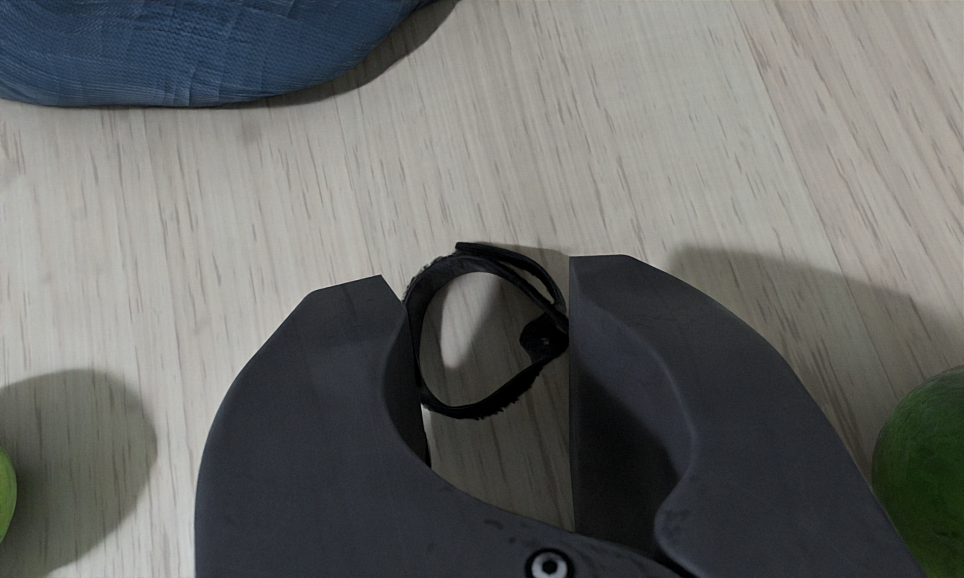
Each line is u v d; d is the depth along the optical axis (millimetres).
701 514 73
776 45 202
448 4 219
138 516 191
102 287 210
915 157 189
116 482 194
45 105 215
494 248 185
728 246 189
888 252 183
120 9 195
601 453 128
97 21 196
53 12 196
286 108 217
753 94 199
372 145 210
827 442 81
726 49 204
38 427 201
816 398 177
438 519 75
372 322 116
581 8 213
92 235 214
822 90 197
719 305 113
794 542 70
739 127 197
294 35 195
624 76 206
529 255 195
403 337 115
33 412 202
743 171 194
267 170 213
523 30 214
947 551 128
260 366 106
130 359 203
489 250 186
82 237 215
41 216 218
